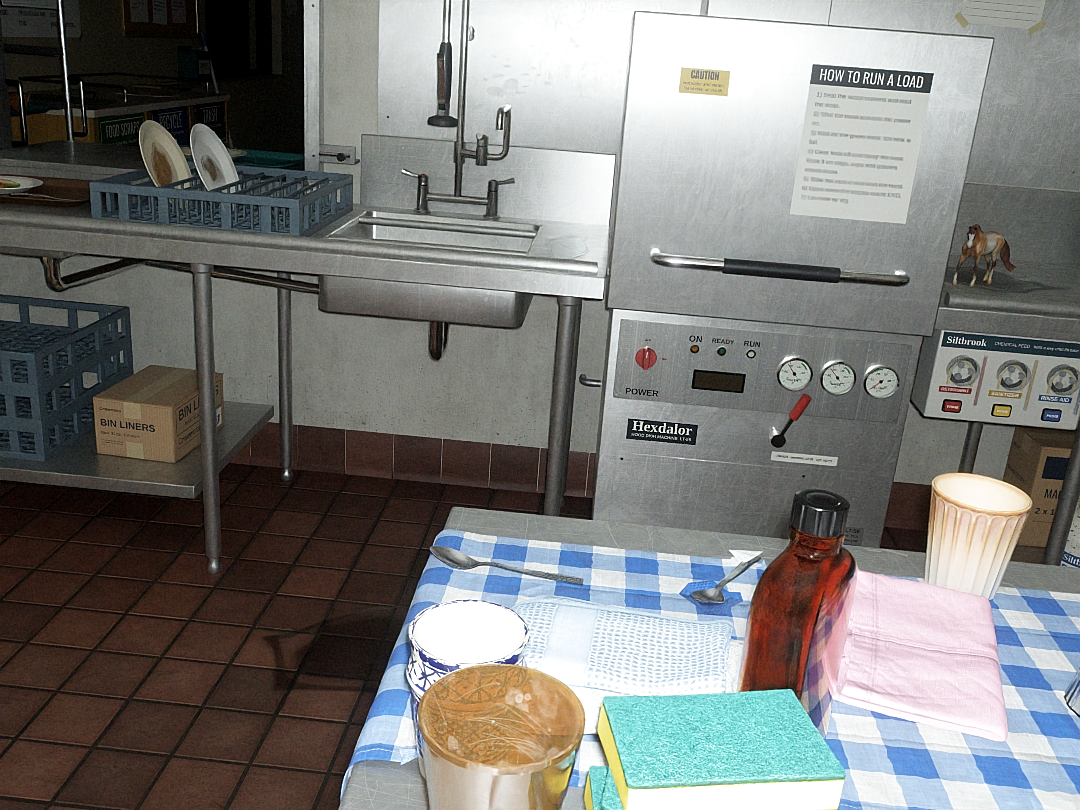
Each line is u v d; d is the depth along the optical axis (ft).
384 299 7.987
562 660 2.317
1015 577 3.202
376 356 10.301
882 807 2.156
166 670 7.289
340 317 10.193
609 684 2.270
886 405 7.448
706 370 7.452
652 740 1.712
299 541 9.255
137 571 8.549
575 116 9.376
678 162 6.936
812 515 1.887
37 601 8.010
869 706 2.471
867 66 6.647
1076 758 2.358
